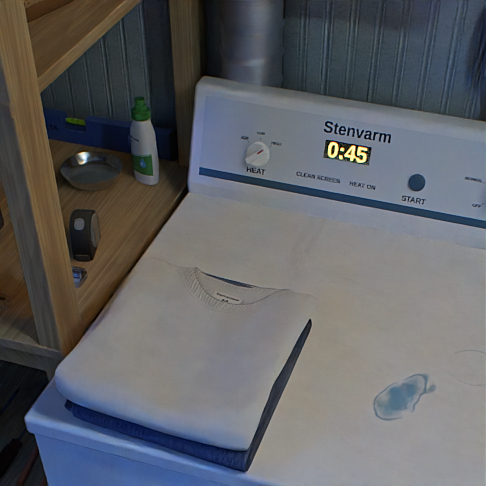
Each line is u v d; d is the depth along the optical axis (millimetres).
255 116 1405
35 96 1032
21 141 1028
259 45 1369
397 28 1374
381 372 1201
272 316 1183
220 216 1453
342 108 1363
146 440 1093
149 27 1509
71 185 1560
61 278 1207
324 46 1433
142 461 1123
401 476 1077
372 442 1114
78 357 1092
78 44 1095
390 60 1414
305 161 1411
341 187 1411
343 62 1441
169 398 1069
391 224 1417
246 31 1350
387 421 1139
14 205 1097
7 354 1320
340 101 1374
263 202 1467
